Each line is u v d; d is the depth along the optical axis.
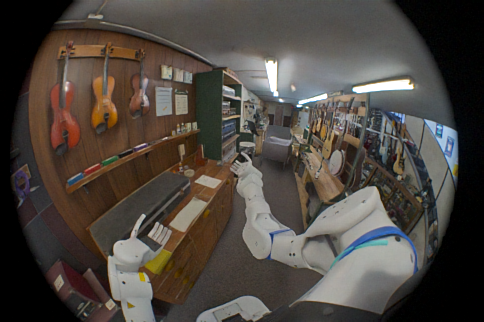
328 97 1.635
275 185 2.641
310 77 1.582
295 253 0.200
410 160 0.746
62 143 0.217
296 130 3.843
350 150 1.115
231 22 0.545
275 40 0.745
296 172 3.067
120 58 0.455
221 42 0.858
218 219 1.244
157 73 0.819
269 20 0.483
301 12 0.325
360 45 0.349
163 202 0.683
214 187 1.080
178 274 0.544
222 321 0.297
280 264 1.082
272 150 3.166
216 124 1.497
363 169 2.260
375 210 0.084
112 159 0.562
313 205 1.647
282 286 0.819
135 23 0.325
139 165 0.860
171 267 0.482
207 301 0.682
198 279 0.908
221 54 1.150
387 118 1.427
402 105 0.681
